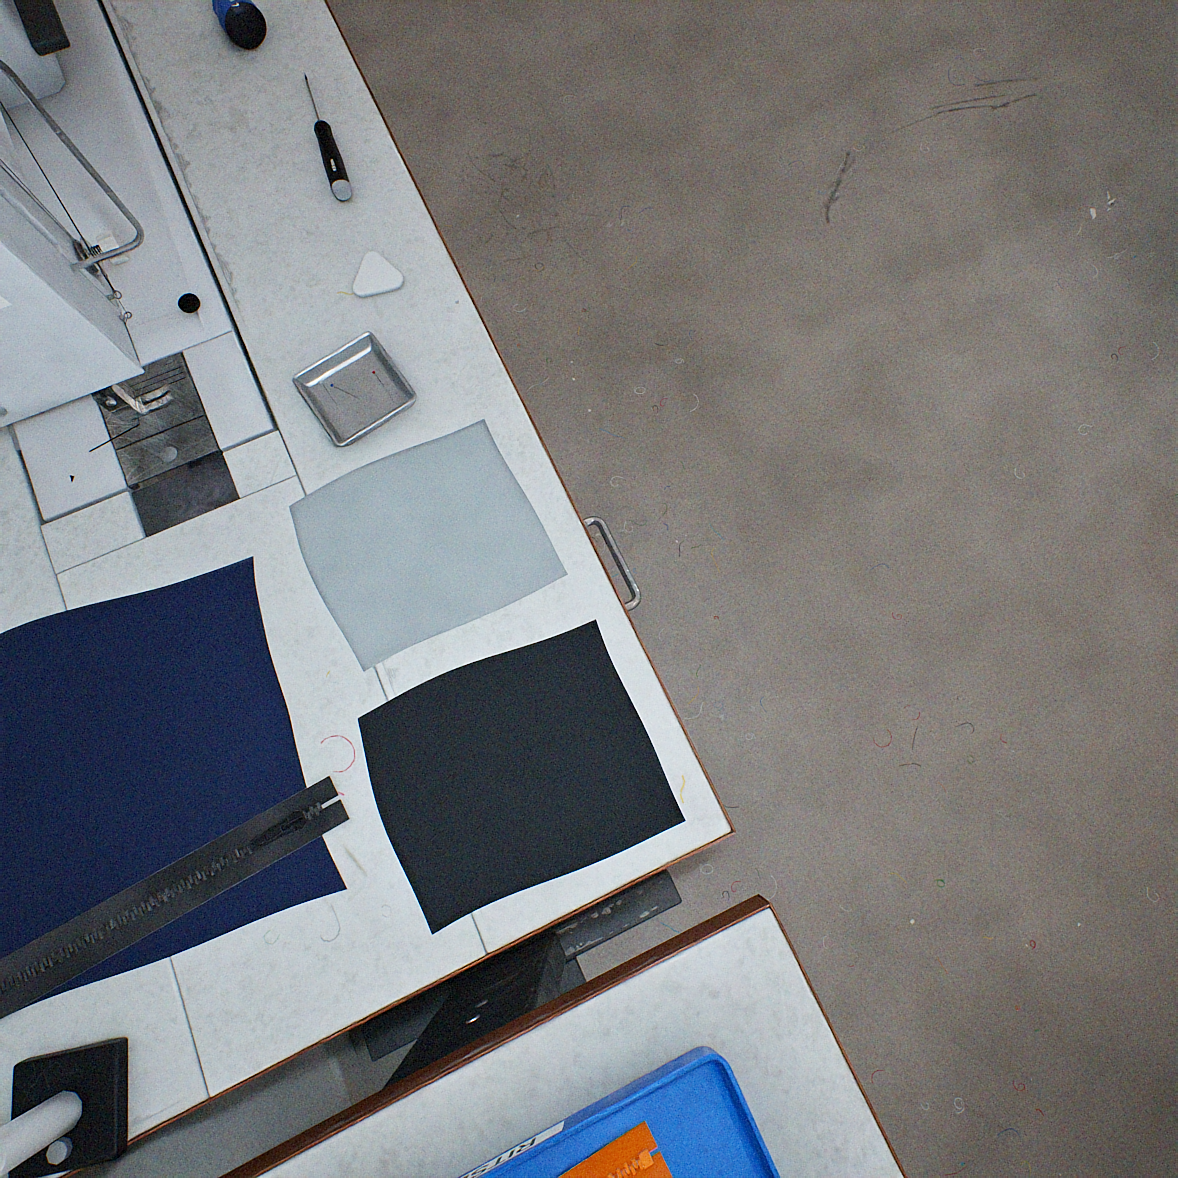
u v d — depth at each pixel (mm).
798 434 1395
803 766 1247
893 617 1307
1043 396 1406
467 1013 881
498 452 569
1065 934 1180
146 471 570
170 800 508
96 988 483
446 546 550
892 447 1385
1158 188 1511
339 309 603
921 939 1180
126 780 513
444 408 580
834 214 1511
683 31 1628
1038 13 1621
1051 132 1548
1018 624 1301
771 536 1346
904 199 1516
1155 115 1553
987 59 1595
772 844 1217
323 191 631
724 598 1319
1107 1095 1127
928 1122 1121
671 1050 469
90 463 572
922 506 1356
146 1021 478
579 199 1529
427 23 1643
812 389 1417
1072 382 1412
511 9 1649
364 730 519
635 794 505
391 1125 462
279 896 493
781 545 1342
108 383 498
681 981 479
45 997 481
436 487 562
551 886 493
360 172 635
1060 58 1592
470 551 549
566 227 1513
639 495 1370
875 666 1286
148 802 509
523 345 1449
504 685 525
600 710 519
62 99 655
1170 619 1299
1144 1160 1108
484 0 1656
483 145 1564
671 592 1324
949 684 1277
